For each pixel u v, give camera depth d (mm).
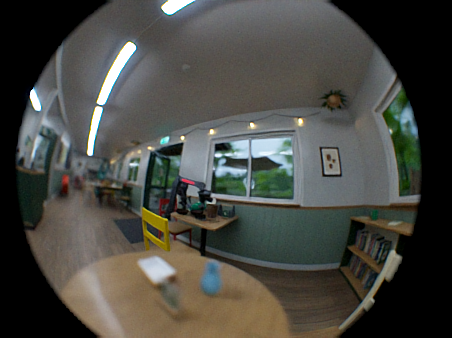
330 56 418
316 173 1185
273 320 109
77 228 881
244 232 1486
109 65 638
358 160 856
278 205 1354
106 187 2567
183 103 1680
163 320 101
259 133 1692
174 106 1751
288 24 321
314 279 699
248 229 1470
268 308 158
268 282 885
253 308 169
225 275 339
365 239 450
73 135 2205
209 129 2150
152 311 118
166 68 975
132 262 292
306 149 1294
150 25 359
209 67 1007
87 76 581
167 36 552
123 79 967
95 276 124
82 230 936
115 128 2359
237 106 1689
